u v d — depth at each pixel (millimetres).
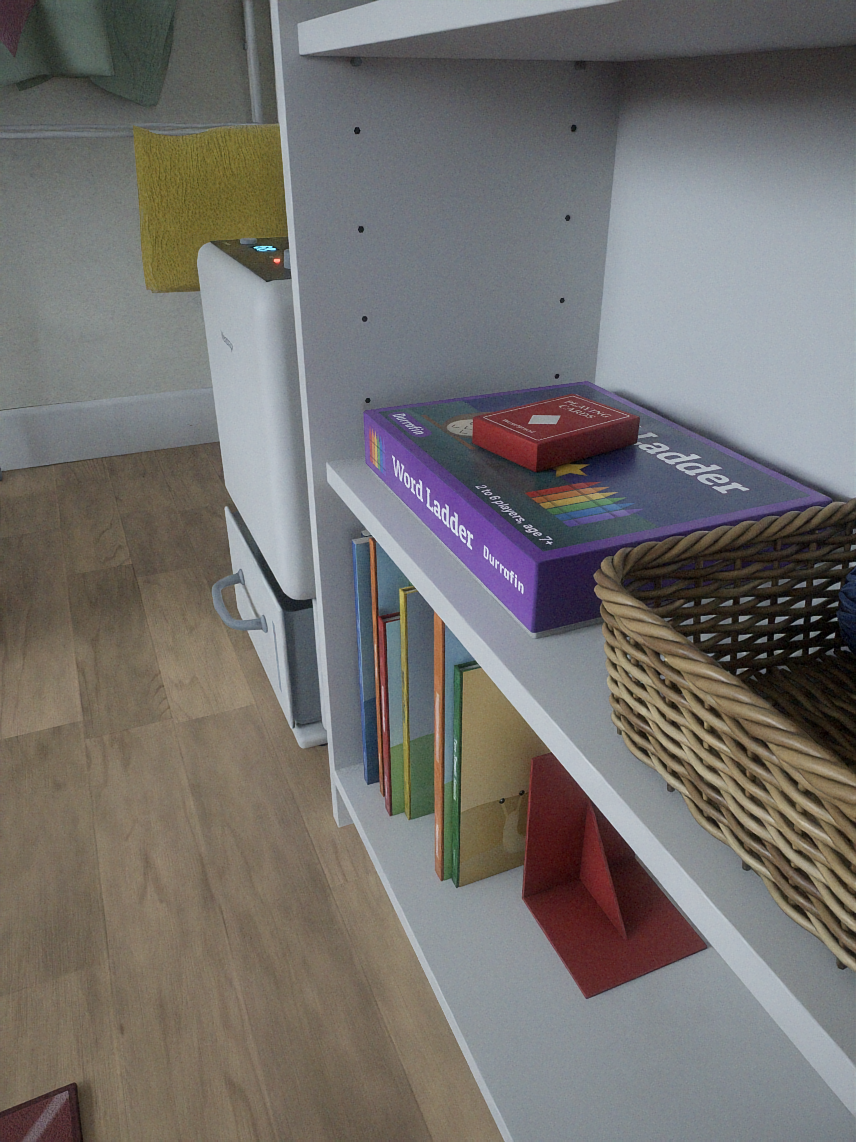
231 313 832
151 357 1771
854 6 279
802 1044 279
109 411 1772
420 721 737
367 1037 686
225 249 898
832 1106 562
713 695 293
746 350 589
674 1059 590
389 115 600
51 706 1063
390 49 497
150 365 1778
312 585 863
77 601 1287
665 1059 590
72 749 992
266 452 804
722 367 613
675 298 646
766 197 547
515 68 619
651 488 521
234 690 1091
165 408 1814
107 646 1180
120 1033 689
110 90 1476
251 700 1073
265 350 748
